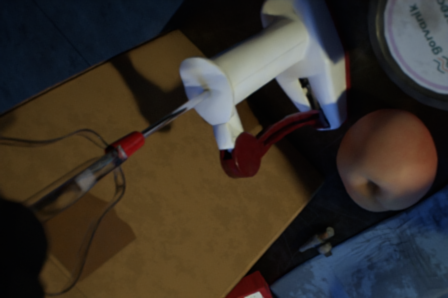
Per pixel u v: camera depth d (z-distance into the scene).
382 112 0.456
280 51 0.423
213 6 0.528
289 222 0.508
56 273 0.368
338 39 0.475
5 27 2.094
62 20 1.937
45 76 2.113
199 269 0.430
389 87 0.485
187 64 0.370
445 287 0.524
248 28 0.522
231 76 0.376
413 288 0.540
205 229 0.452
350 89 0.503
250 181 0.504
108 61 0.490
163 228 0.432
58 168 0.409
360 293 0.582
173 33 0.550
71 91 0.449
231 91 0.372
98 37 1.896
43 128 0.418
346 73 0.489
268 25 0.469
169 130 0.484
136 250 0.410
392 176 0.434
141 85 0.493
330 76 0.466
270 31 0.427
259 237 0.477
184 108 0.358
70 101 0.444
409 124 0.442
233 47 0.398
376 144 0.437
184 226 0.443
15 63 2.162
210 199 0.470
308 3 0.446
